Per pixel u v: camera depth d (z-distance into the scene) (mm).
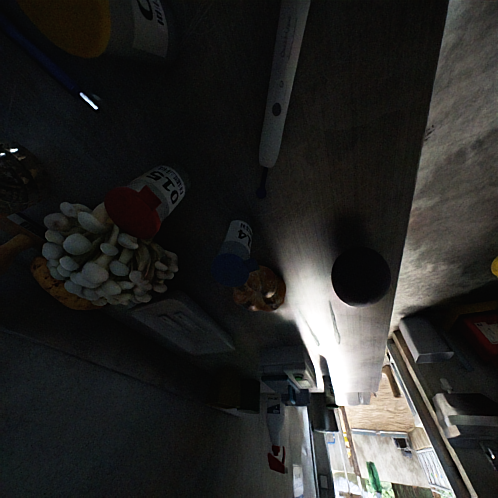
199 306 310
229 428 657
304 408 1789
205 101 125
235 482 620
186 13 100
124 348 382
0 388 241
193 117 132
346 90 115
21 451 244
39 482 252
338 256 194
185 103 127
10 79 126
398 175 146
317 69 110
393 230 180
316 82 114
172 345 459
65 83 117
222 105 126
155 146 147
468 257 1281
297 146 138
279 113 113
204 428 549
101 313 358
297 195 165
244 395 574
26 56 117
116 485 327
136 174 164
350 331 329
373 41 101
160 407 437
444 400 1401
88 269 127
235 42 105
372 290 158
